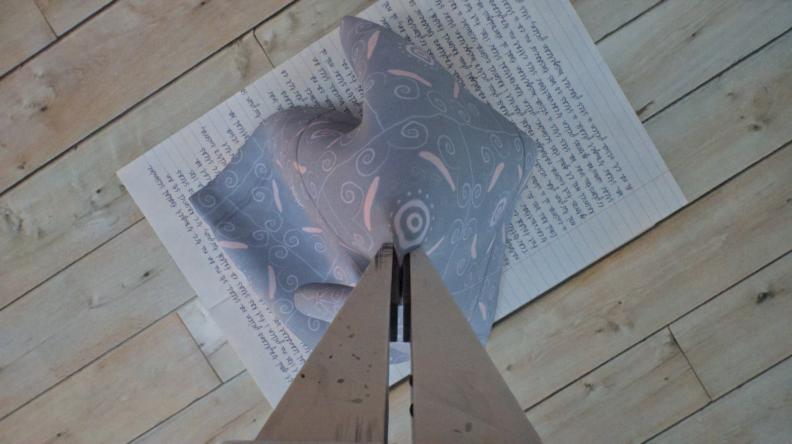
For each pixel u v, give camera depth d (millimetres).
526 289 296
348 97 288
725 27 285
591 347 298
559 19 284
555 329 298
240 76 288
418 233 148
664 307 296
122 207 294
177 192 293
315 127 227
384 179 158
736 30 285
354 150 174
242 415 303
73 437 304
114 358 300
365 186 164
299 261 290
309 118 245
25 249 296
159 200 293
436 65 209
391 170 159
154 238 295
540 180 291
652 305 296
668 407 301
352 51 218
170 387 301
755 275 295
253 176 289
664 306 296
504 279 295
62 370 301
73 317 299
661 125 289
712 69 286
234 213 286
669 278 295
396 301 124
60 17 286
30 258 296
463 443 81
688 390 300
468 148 186
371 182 162
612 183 291
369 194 162
